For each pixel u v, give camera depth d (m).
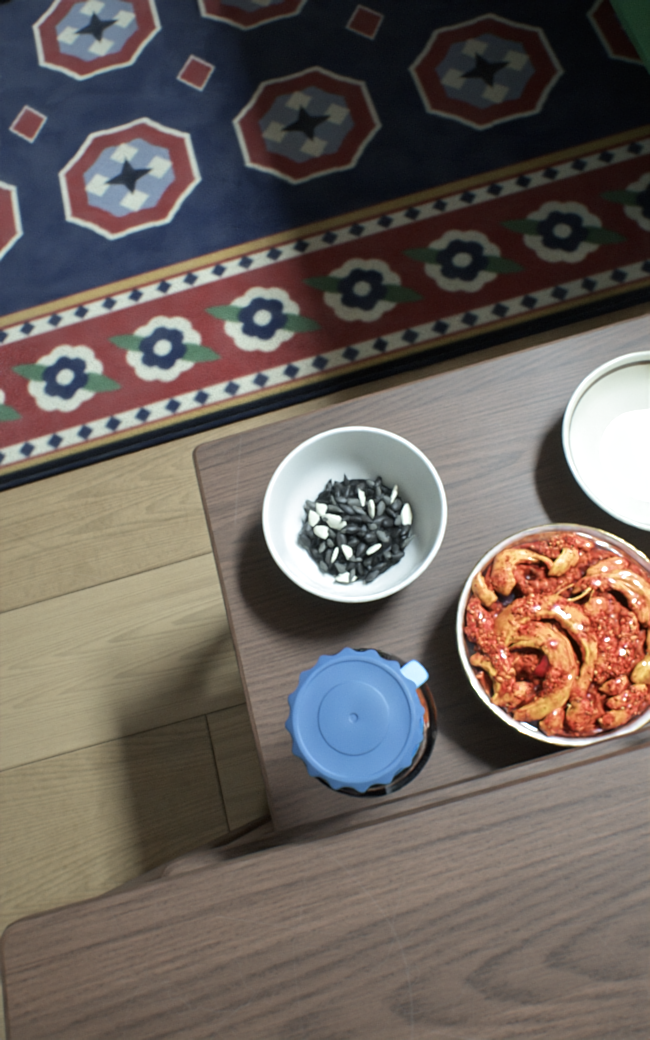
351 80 1.103
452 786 0.360
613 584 0.393
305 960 0.284
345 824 0.359
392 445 0.446
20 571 0.915
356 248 1.002
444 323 0.948
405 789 0.422
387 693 0.274
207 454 0.506
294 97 1.105
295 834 0.361
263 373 0.955
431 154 1.040
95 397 0.973
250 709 0.448
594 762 0.296
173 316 1.000
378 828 0.297
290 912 0.290
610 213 0.974
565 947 0.275
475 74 1.079
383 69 1.103
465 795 0.301
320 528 0.453
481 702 0.433
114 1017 0.285
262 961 0.286
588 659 0.382
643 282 0.935
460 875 0.287
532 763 0.359
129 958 0.291
